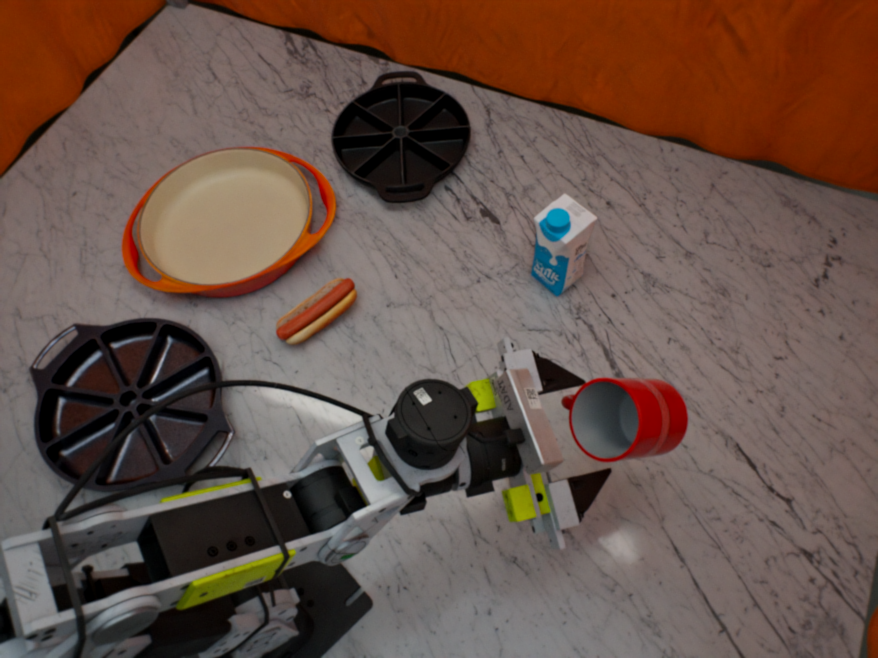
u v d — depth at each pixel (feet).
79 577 1.775
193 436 3.094
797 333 3.188
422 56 4.101
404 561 2.802
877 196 4.032
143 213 3.538
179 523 1.723
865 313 3.217
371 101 3.987
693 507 2.840
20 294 3.533
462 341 3.264
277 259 3.525
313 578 2.757
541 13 3.511
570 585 2.724
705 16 3.166
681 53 3.347
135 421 1.756
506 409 2.085
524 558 2.782
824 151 3.452
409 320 3.334
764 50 3.142
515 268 3.442
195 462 3.051
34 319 3.456
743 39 3.160
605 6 3.350
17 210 3.801
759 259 3.389
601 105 3.834
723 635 2.609
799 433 2.964
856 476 2.864
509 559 2.783
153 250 3.537
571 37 3.573
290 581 2.756
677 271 3.382
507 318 3.310
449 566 2.783
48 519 1.541
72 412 3.183
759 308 3.260
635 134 3.816
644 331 3.236
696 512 2.830
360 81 4.133
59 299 3.505
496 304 3.350
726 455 2.936
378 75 4.149
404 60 4.157
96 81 4.261
